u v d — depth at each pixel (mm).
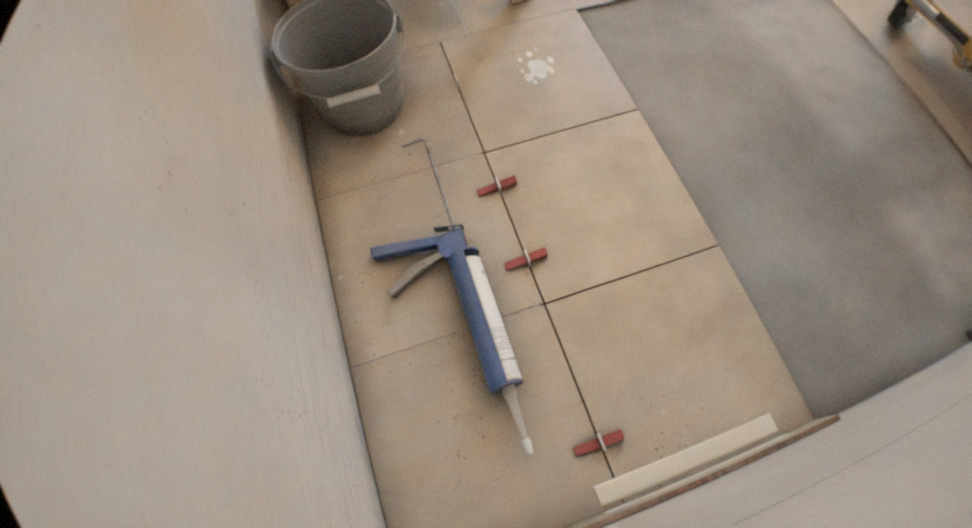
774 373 748
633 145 936
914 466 287
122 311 277
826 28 1102
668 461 697
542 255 822
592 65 1026
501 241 851
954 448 276
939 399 449
